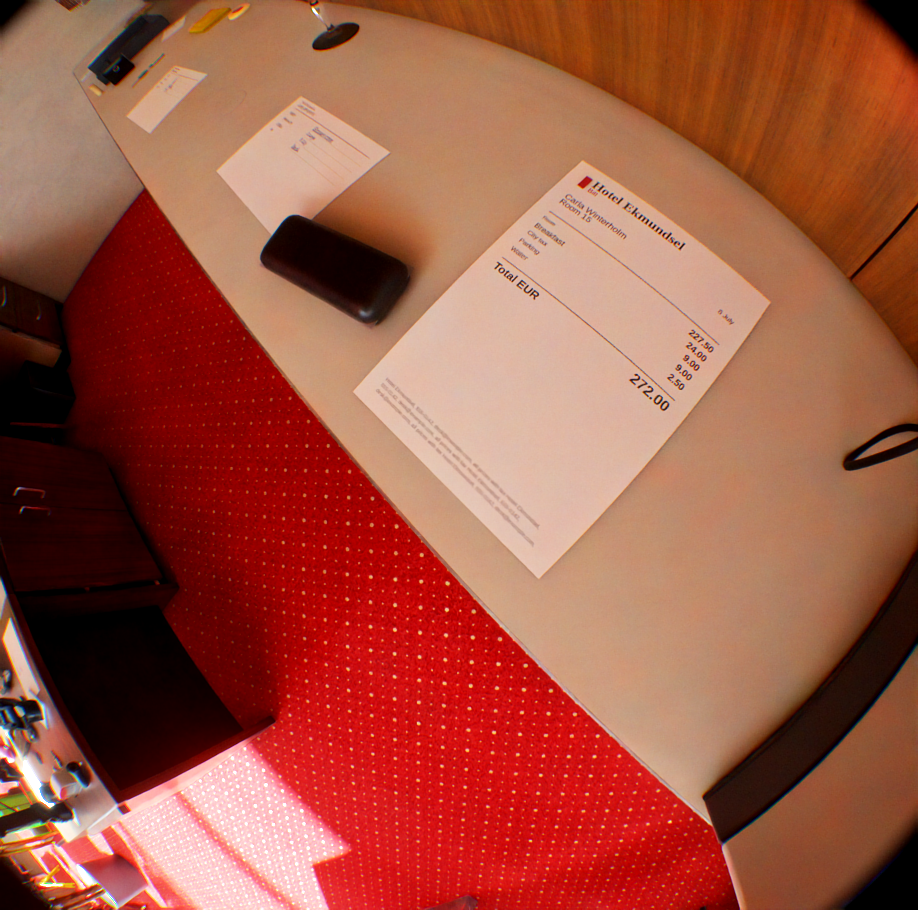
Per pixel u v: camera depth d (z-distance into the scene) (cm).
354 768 127.0
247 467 147.7
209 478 151.4
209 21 62.5
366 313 38.3
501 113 41.3
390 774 124.1
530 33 37.1
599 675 33.3
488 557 36.7
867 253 25.8
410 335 40.2
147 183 55.5
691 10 20.1
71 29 79.0
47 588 92.9
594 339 36.6
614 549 34.4
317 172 45.8
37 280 172.0
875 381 29.3
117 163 165.2
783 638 29.5
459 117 42.4
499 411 37.8
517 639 35.3
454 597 126.7
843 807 13.2
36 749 73.1
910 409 27.8
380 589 132.0
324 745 130.4
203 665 144.9
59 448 133.7
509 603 35.8
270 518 143.4
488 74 42.5
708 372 33.7
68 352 187.2
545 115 40.1
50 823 148.9
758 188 33.2
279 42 53.9
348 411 41.0
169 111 58.6
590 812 107.5
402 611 129.7
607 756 109.7
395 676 127.8
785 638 29.5
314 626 135.7
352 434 40.7
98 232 186.9
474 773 118.2
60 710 69.9
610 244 37.0
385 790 123.6
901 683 17.2
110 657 108.4
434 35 45.6
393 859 119.0
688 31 22.6
